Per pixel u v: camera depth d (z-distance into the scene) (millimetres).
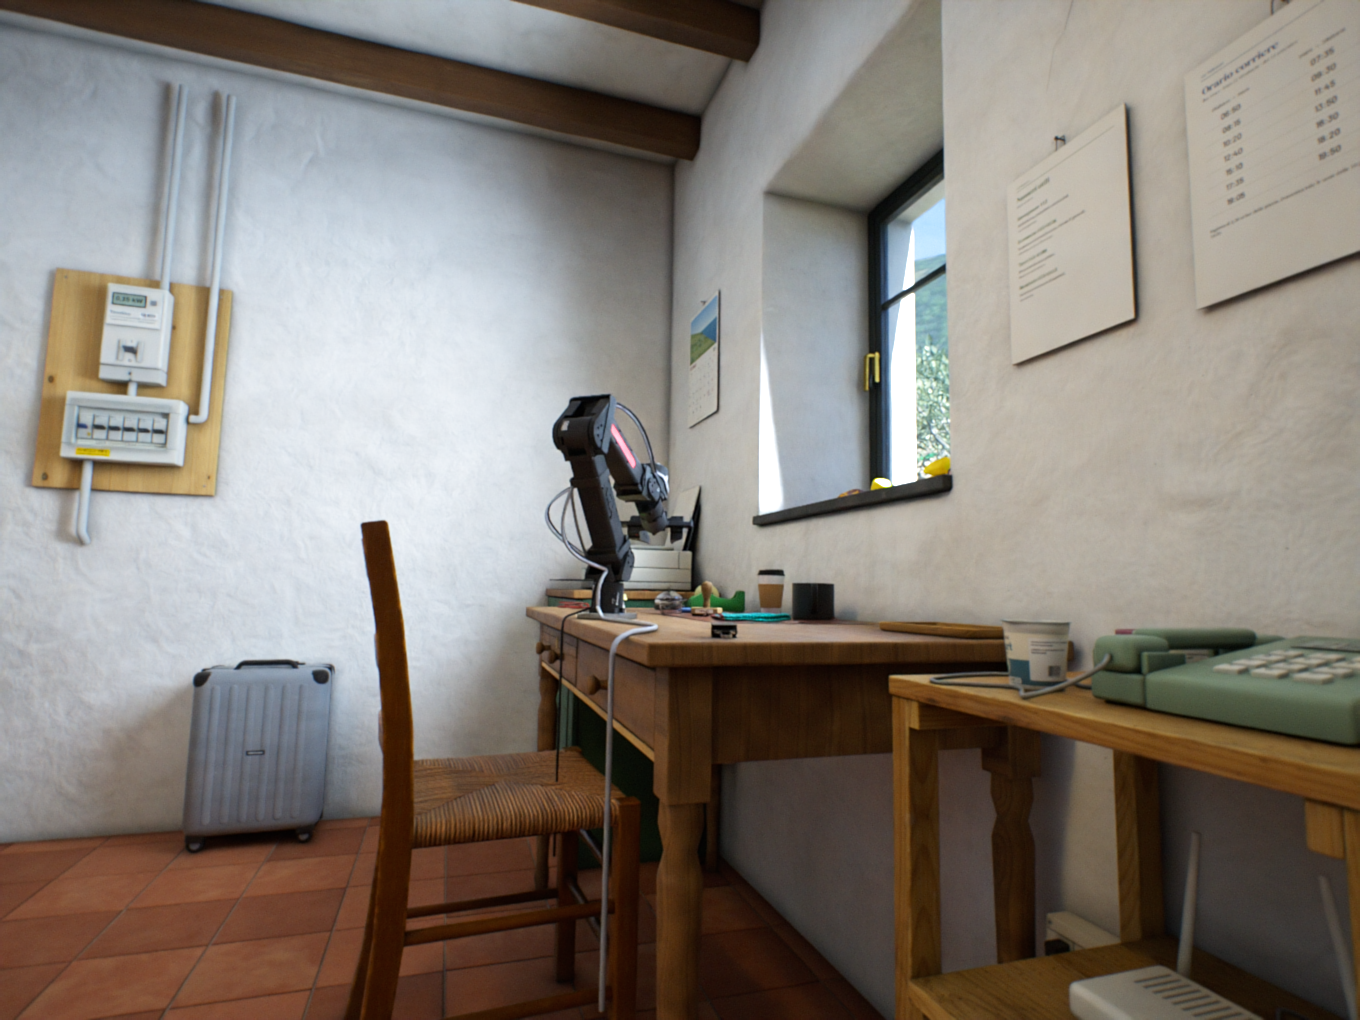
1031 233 1090
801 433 2095
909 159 1954
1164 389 882
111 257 2370
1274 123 768
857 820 1476
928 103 1729
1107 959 766
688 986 807
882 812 1395
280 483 2466
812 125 1838
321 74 2370
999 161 1176
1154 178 910
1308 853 711
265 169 2541
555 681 1940
